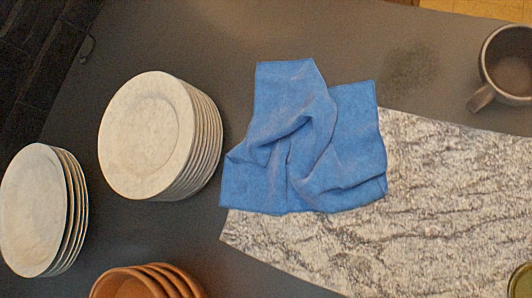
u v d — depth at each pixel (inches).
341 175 16.87
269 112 20.08
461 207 15.82
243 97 21.16
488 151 16.94
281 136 18.16
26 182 17.82
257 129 19.29
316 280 15.11
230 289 15.41
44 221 16.75
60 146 21.59
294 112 19.09
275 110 20.01
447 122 18.12
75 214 16.61
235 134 20.01
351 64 20.98
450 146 17.46
